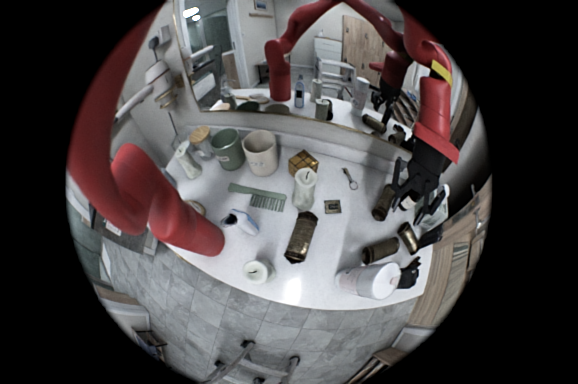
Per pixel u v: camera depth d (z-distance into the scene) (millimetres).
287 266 328
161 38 123
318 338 618
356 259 317
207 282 922
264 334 679
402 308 554
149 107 479
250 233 333
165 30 104
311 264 326
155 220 177
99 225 219
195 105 450
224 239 365
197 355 356
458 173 211
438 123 88
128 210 80
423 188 165
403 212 359
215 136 422
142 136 758
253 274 231
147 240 929
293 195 397
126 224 79
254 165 408
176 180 470
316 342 592
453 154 65
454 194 291
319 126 412
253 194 421
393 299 220
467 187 182
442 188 127
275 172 458
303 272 317
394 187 221
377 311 652
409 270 183
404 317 458
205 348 478
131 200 96
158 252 1016
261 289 300
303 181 315
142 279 801
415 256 274
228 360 418
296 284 303
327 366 332
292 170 423
